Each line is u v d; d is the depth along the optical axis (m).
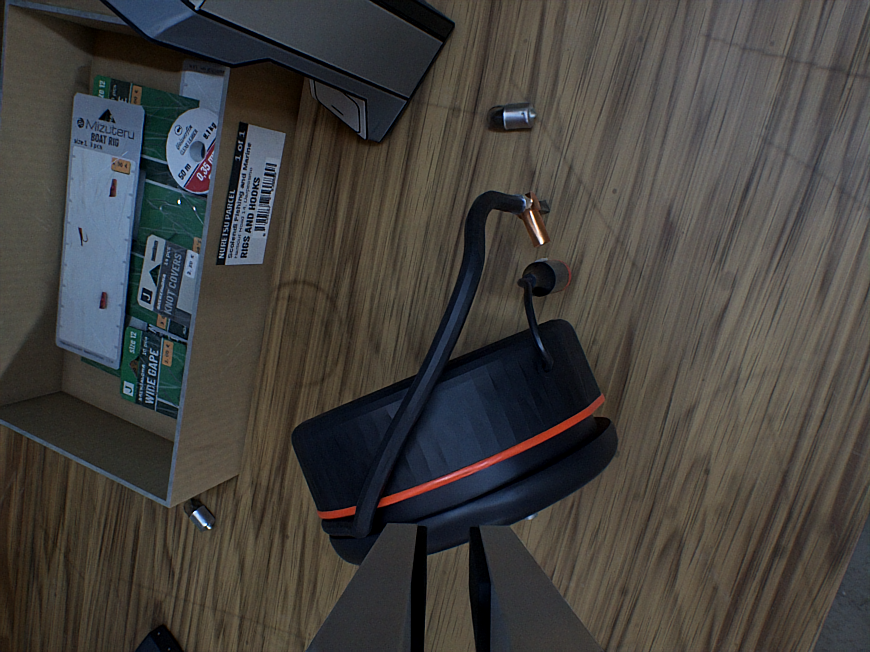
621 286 0.471
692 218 0.447
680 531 0.477
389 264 0.540
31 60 0.581
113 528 0.709
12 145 0.588
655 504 0.482
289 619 0.630
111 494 0.703
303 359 0.585
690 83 0.437
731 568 0.467
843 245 0.415
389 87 0.476
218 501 0.646
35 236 0.631
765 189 0.428
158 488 0.571
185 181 0.564
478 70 0.491
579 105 0.466
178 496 0.561
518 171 0.489
